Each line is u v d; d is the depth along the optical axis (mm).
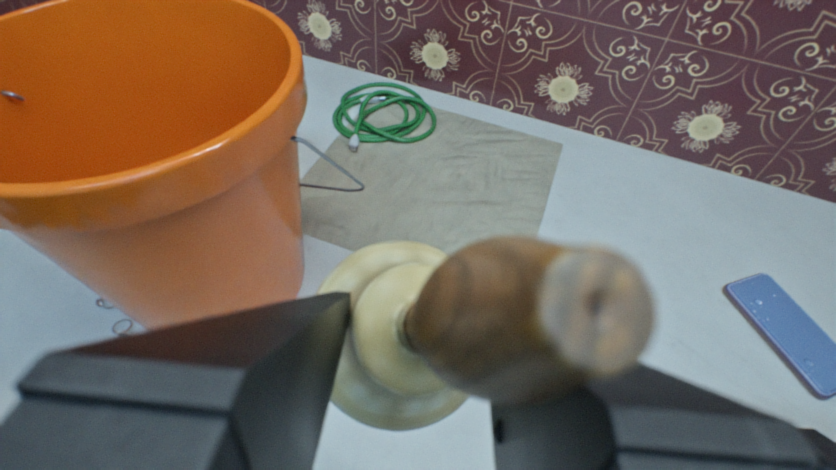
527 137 731
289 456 81
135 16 390
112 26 388
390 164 665
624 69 654
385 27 746
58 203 232
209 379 52
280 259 413
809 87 582
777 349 500
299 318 90
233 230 326
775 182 692
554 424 73
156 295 344
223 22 396
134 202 247
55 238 271
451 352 57
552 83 711
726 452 51
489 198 633
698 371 484
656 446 51
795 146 642
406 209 608
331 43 809
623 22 609
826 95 581
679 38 598
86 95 402
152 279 324
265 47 388
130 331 469
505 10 655
